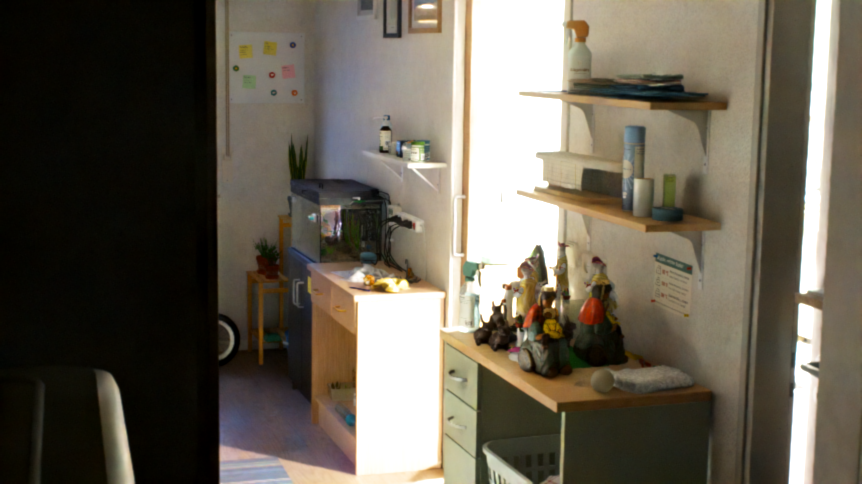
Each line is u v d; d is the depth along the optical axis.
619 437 3.416
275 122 7.615
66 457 0.277
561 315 4.229
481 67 5.376
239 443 5.922
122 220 1.732
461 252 5.472
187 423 1.798
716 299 3.480
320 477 5.474
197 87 1.693
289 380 7.052
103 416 0.309
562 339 3.626
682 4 3.601
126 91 1.710
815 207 7.966
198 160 1.704
